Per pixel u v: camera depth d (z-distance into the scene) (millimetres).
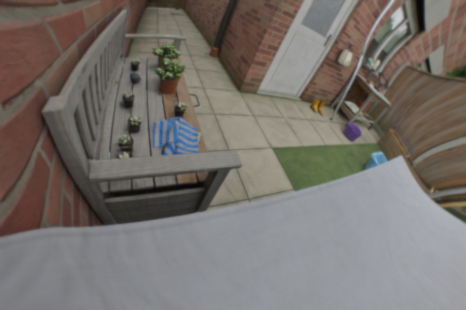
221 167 583
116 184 609
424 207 414
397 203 341
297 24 1669
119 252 134
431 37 2147
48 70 240
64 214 312
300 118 2310
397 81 2656
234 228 185
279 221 207
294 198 236
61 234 116
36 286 91
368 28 1665
